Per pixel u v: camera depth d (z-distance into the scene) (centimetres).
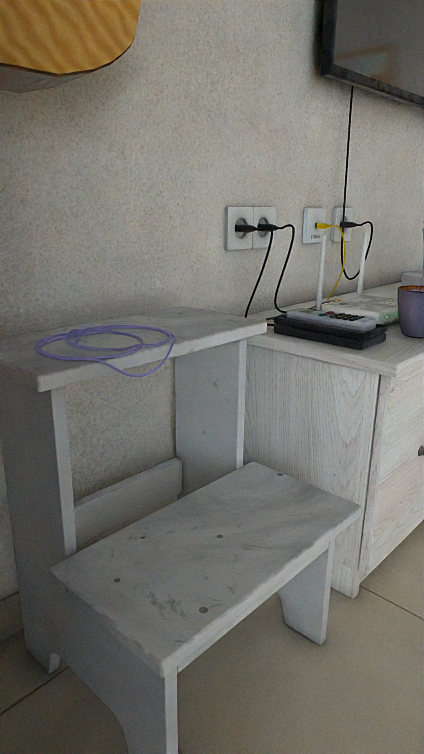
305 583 84.3
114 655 63.2
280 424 98.1
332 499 80.3
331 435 90.8
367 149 135.6
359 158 133.7
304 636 86.9
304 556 68.4
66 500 64.7
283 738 70.3
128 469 98.8
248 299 113.7
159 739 60.1
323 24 102.3
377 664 81.8
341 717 73.2
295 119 112.0
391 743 69.7
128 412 95.7
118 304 88.8
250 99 100.9
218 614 57.5
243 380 85.5
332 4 100.3
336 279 138.4
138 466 100.5
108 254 85.2
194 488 98.4
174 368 101.8
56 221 77.4
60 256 79.1
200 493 81.6
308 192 121.1
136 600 59.4
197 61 89.7
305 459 95.9
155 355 67.5
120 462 97.0
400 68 122.7
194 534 71.4
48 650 77.5
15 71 55.7
